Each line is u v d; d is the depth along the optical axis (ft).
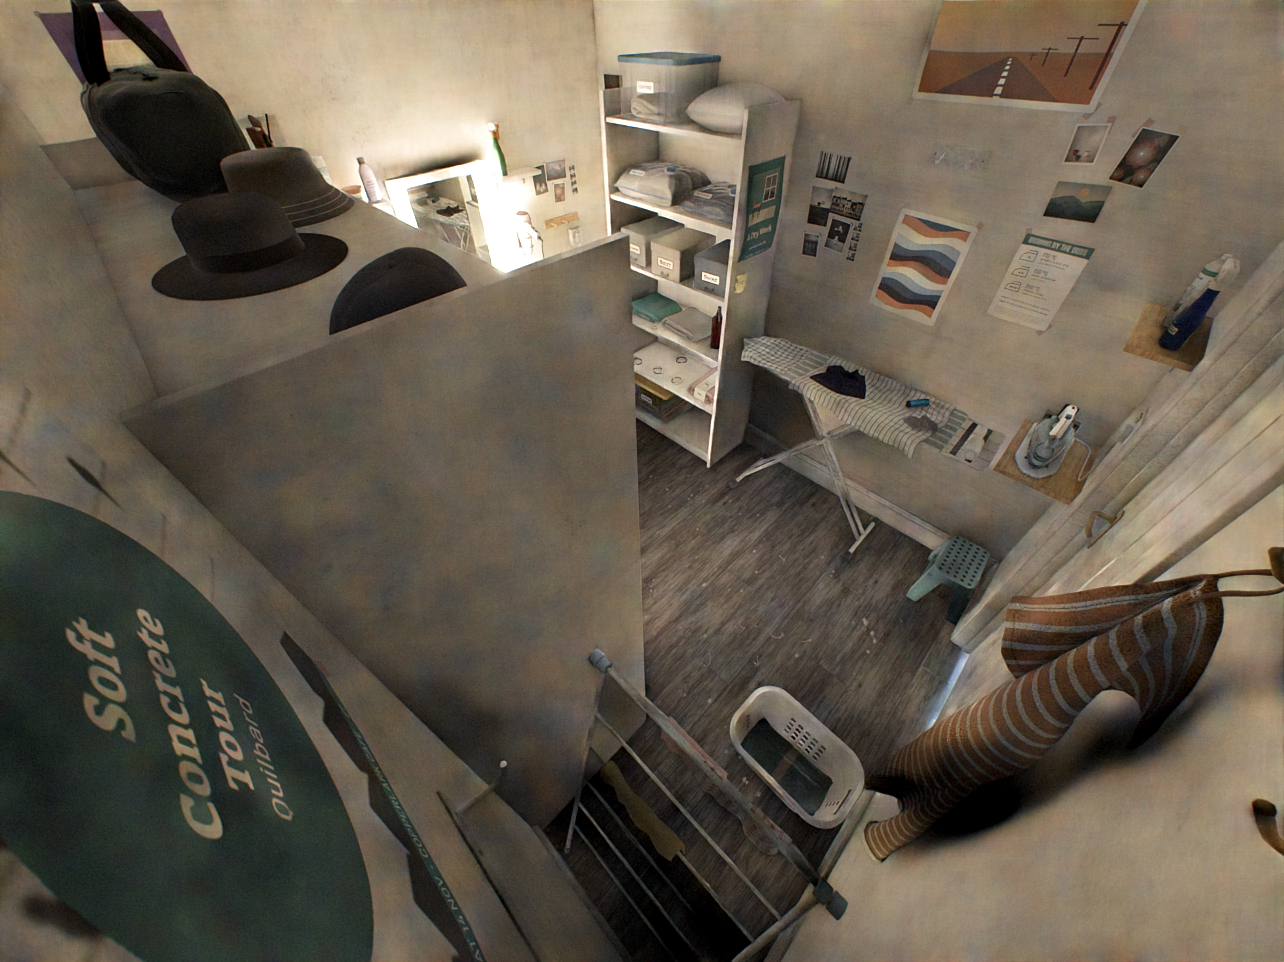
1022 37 4.658
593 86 8.511
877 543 8.610
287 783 0.754
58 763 0.394
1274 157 3.984
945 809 2.791
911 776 2.778
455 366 1.811
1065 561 5.417
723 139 6.187
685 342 8.823
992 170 5.351
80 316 1.520
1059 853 1.827
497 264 8.751
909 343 7.009
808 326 8.065
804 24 5.903
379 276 1.848
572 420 2.441
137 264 2.815
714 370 9.611
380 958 0.665
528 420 2.221
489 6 6.809
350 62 6.050
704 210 7.077
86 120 4.811
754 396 9.767
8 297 1.030
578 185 9.293
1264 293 3.532
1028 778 2.427
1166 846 1.397
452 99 7.064
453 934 0.951
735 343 8.276
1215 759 1.432
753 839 3.913
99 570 0.649
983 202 5.557
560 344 2.133
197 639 0.782
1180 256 4.659
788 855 2.641
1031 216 5.314
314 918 0.584
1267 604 1.635
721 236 8.375
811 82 6.179
